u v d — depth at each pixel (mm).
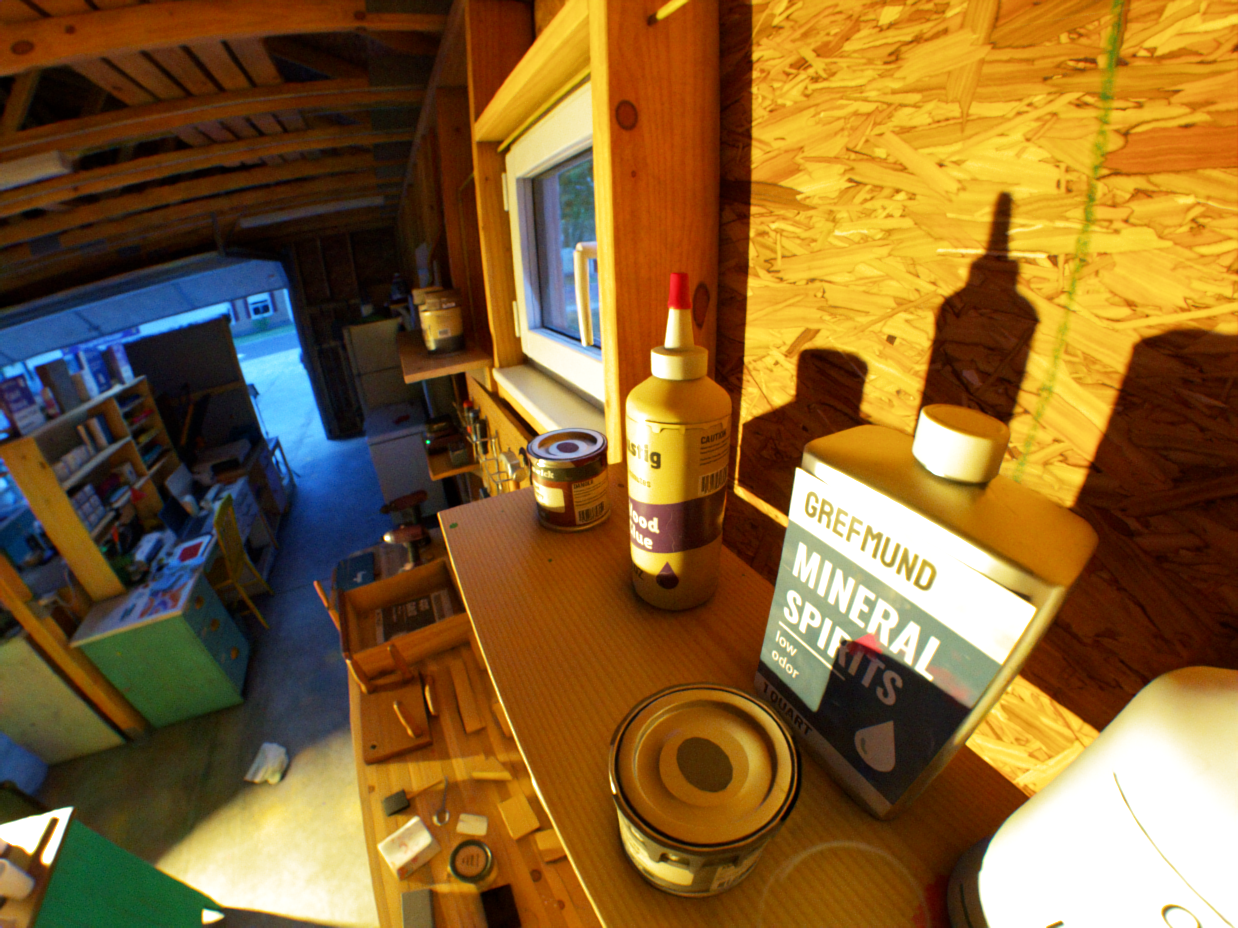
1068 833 91
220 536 2150
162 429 2413
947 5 193
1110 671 227
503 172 841
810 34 286
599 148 390
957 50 204
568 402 798
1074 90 160
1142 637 206
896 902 146
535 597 340
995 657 117
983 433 126
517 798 950
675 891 160
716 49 370
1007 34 175
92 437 1703
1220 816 53
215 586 2221
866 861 165
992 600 115
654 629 311
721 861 131
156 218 1898
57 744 1367
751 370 504
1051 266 214
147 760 1555
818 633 192
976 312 269
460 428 1907
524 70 488
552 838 866
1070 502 242
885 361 351
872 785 177
